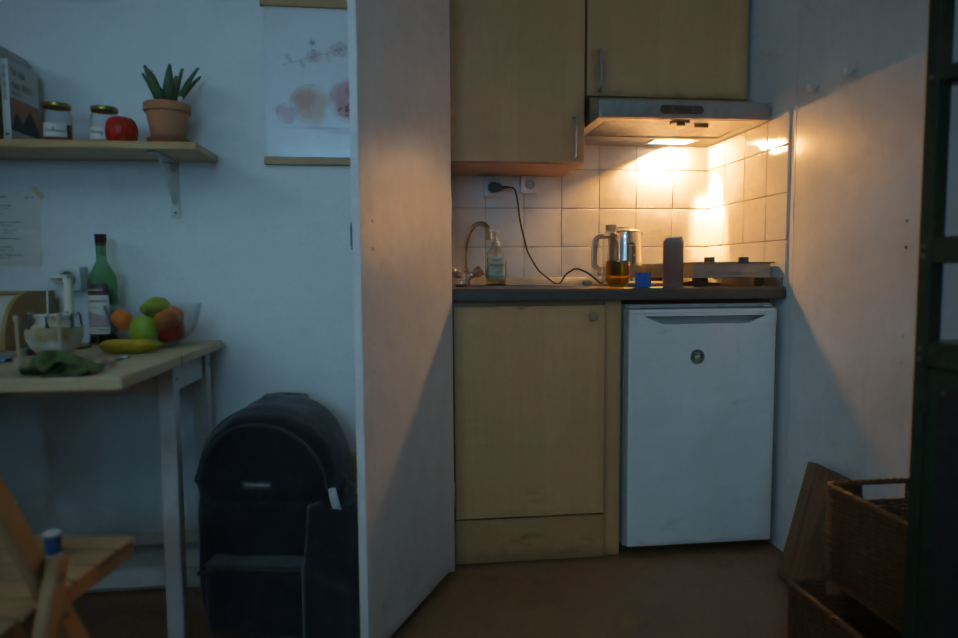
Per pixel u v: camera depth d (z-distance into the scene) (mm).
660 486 2180
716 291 2148
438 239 1918
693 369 2163
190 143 1727
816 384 2027
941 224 1196
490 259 2530
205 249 1942
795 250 2126
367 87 1519
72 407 1932
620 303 2150
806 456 2084
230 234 1947
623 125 2309
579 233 2680
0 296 1728
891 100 1699
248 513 1672
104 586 1649
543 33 2275
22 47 1846
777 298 2180
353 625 1607
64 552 1163
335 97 1945
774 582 2008
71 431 1936
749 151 2391
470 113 2267
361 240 1507
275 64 1919
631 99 2203
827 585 1833
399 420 1705
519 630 1747
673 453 2177
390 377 1653
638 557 2190
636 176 2691
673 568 2107
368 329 1545
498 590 1969
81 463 1946
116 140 1735
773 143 2235
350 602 1606
